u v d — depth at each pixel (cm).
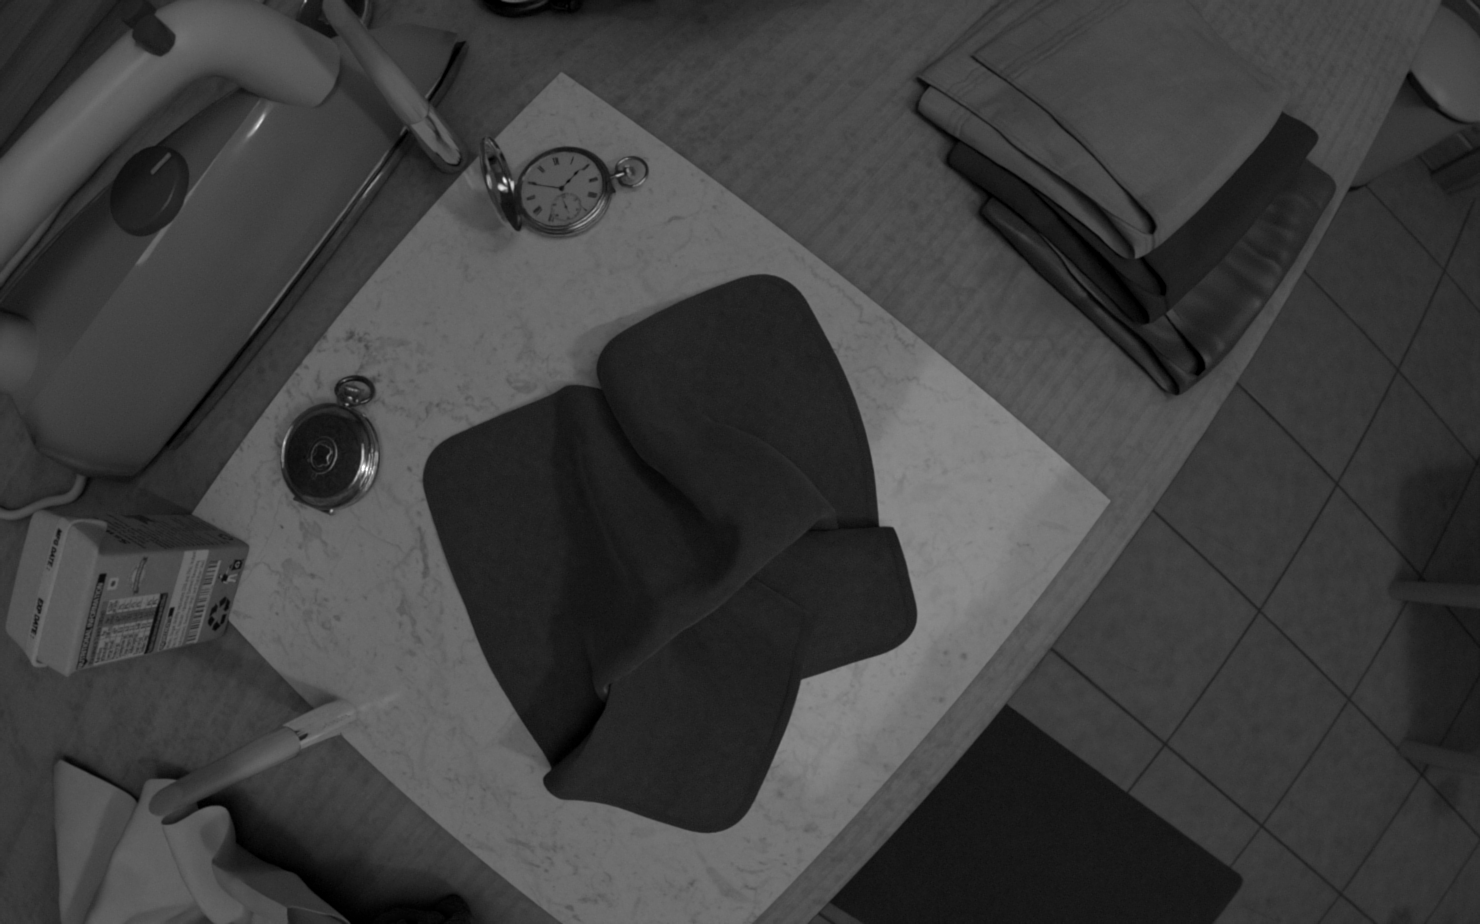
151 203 26.2
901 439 33.5
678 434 30.4
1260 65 35.5
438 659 32.7
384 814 32.3
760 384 33.5
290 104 28.0
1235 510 124.7
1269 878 118.8
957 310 34.2
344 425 32.2
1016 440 33.5
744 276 34.1
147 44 20.5
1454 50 92.1
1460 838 118.7
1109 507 33.5
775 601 30.2
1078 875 119.0
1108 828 119.7
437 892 32.0
